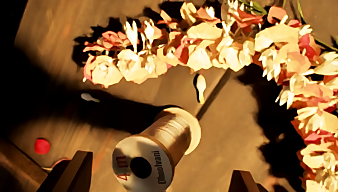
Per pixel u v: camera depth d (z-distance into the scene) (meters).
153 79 0.198
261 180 0.187
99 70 0.179
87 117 0.225
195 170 0.203
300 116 0.147
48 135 0.243
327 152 0.145
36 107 0.241
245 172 0.135
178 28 0.166
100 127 0.223
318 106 0.146
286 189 0.183
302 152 0.150
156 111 0.202
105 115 0.219
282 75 0.158
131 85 0.205
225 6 0.158
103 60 0.176
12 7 1.136
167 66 0.181
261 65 0.153
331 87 0.144
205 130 0.193
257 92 0.175
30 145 0.254
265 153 0.183
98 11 0.201
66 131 0.236
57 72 0.225
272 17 0.161
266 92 0.173
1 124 0.260
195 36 0.155
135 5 0.191
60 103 0.231
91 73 0.183
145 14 0.190
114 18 0.198
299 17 0.158
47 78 0.230
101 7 0.200
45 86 0.233
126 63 0.174
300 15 0.155
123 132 0.216
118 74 0.182
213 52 0.155
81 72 0.217
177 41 0.163
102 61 0.177
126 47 0.200
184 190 0.209
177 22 0.173
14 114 0.252
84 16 0.206
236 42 0.154
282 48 0.140
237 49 0.153
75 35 0.212
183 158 0.204
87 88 0.219
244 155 0.188
